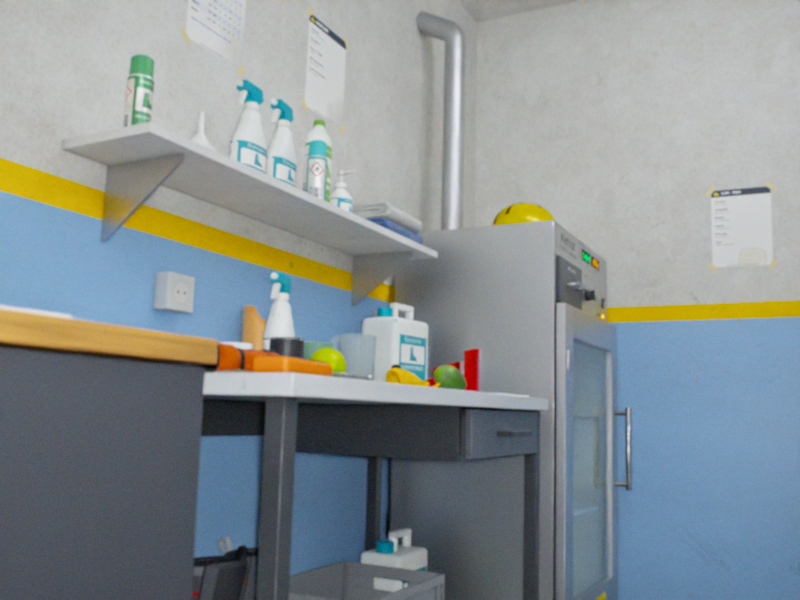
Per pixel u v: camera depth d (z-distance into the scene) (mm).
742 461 2816
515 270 2505
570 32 3360
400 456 1882
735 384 2863
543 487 2366
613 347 2964
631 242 3114
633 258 3102
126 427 976
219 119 1976
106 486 944
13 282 1443
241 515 1986
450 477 2510
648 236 3086
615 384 2969
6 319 823
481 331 2530
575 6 3366
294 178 2015
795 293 2811
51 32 1537
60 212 1541
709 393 2901
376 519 2466
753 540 2763
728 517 2811
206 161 1600
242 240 2037
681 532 2878
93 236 1611
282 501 1186
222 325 1954
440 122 3172
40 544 859
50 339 871
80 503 909
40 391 869
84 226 1592
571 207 3250
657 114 3136
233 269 2001
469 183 3416
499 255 2538
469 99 3458
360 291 2489
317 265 2341
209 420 1822
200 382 1098
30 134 1487
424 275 2655
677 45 3136
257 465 2052
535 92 3398
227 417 1878
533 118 3385
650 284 3057
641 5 3229
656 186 3098
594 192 3213
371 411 1936
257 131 1882
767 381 2814
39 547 858
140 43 1747
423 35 3065
